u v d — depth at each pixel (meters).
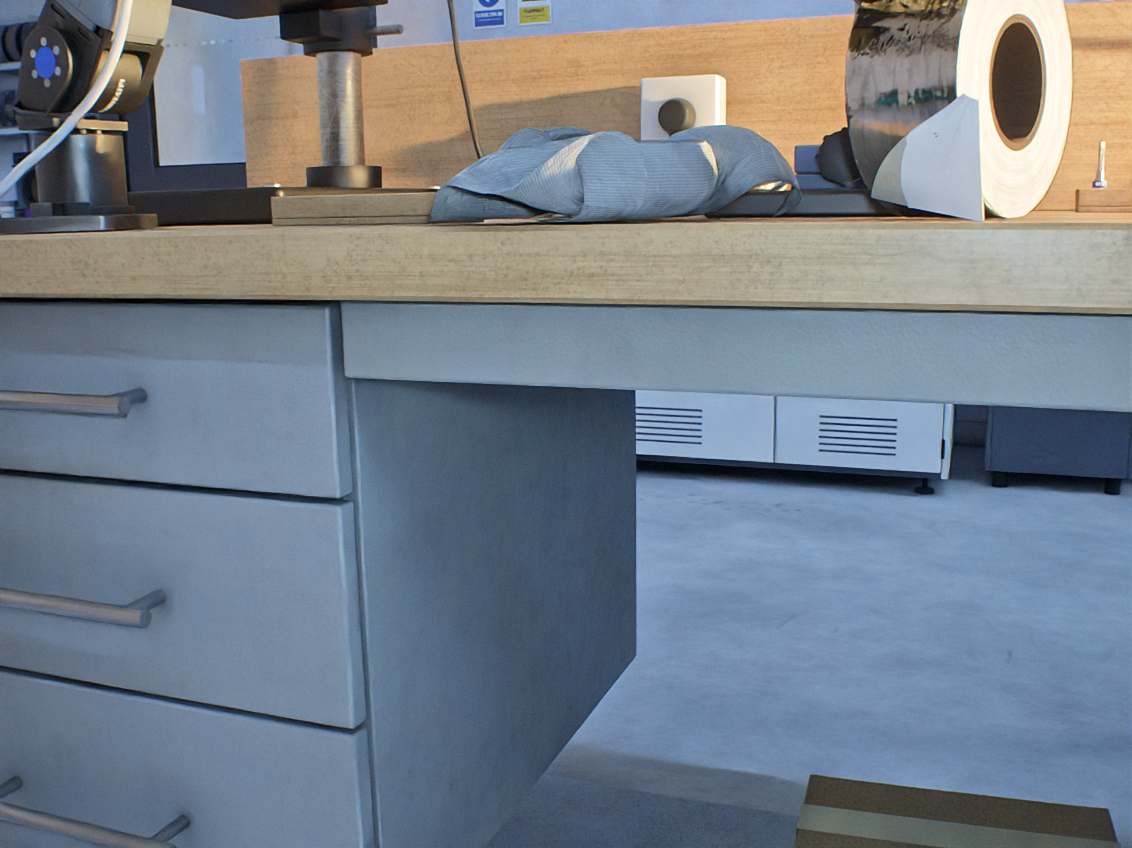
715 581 2.766
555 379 0.630
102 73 0.735
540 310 0.625
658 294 0.564
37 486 0.779
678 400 3.720
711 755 1.889
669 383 0.607
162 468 0.736
